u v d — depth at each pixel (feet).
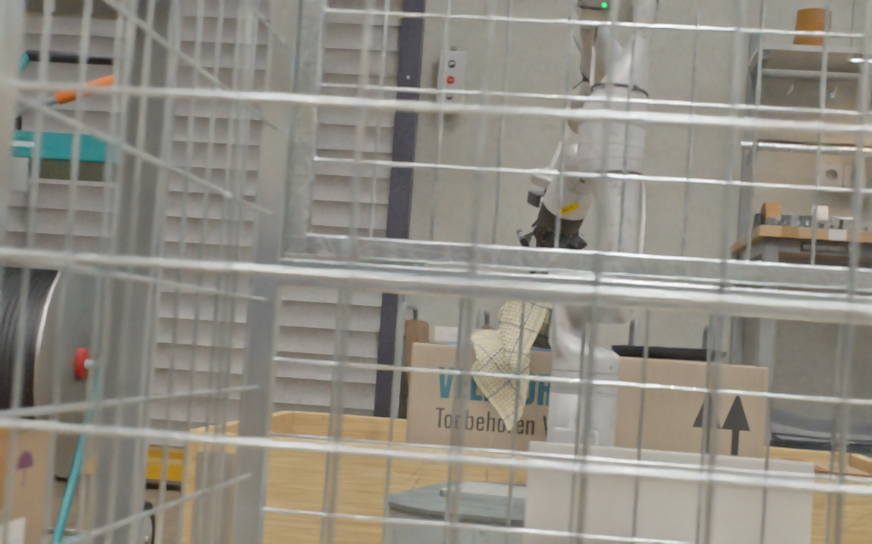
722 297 2.165
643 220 6.557
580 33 6.775
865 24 2.164
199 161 16.367
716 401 2.158
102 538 4.163
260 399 4.437
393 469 7.427
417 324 14.838
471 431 8.052
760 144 15.296
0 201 2.294
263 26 16.372
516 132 16.192
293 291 16.186
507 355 7.965
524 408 8.029
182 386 16.257
